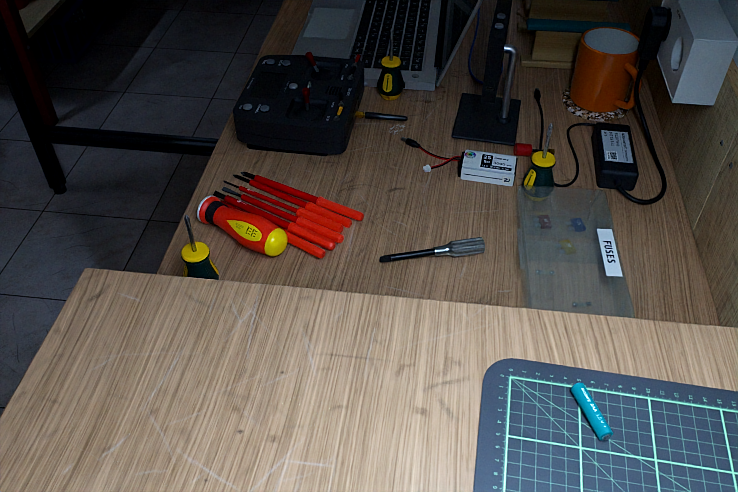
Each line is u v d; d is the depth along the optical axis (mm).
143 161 2116
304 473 472
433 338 554
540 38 1054
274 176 890
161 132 2223
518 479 466
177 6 2850
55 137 1868
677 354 543
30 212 1950
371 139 947
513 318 569
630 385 519
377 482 467
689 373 530
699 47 744
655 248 798
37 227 1907
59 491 462
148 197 1997
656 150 930
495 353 543
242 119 897
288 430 495
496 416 500
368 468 475
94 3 2665
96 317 569
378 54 1084
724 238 730
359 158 917
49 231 1895
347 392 518
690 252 793
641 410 504
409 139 931
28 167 2095
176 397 514
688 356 542
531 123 974
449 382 524
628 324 564
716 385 523
